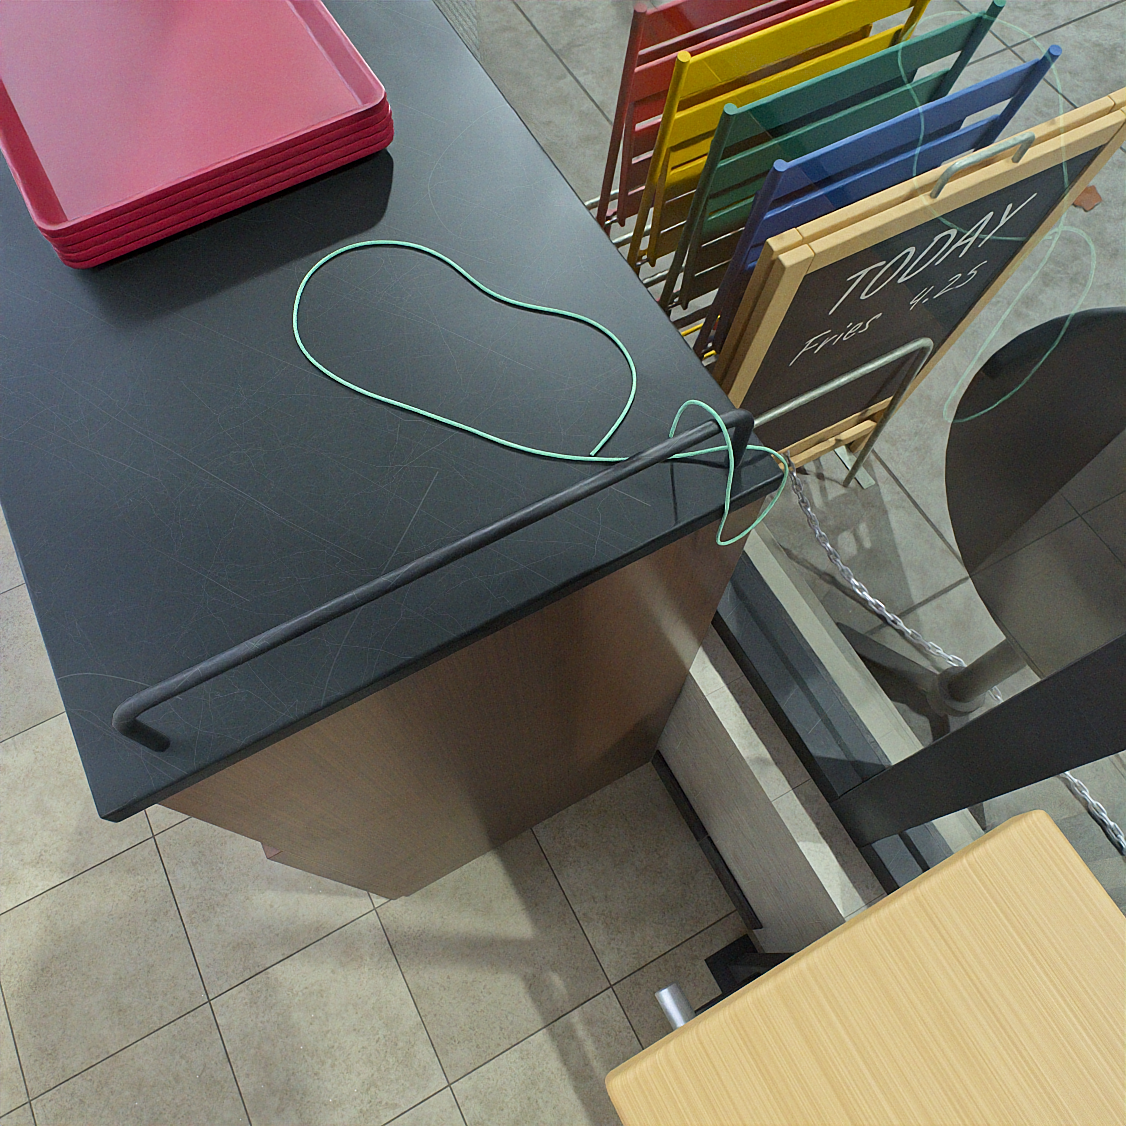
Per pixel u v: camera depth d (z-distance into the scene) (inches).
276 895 61.49
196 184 27.79
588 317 28.05
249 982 59.24
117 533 24.93
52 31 31.50
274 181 29.09
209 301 28.34
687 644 39.16
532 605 24.26
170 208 27.98
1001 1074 18.74
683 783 59.45
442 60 33.02
